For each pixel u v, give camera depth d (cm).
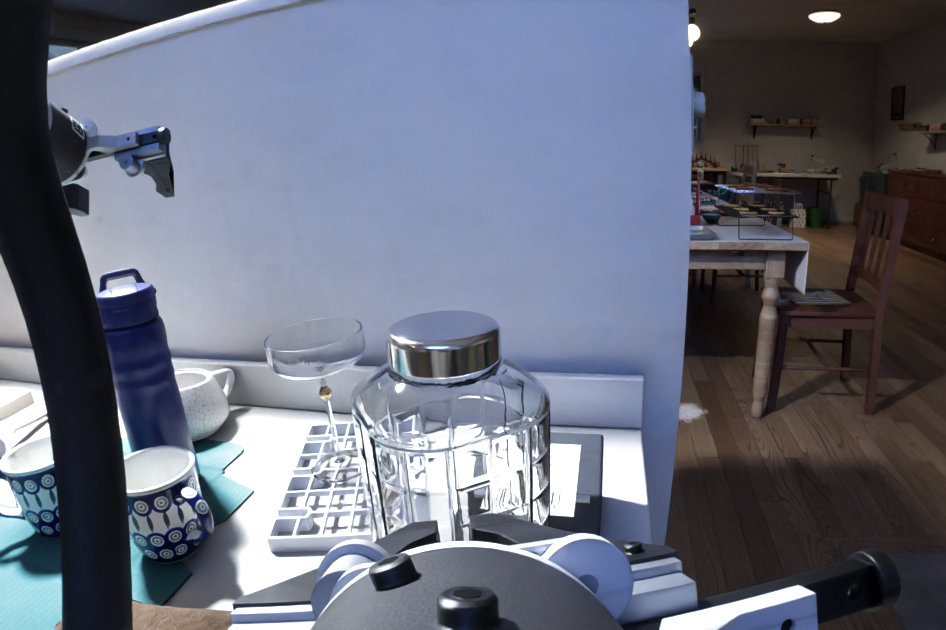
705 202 313.6
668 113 60.4
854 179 712.5
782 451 194.1
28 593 43.5
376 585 6.8
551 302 70.9
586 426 72.0
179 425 59.7
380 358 79.5
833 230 672.5
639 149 62.5
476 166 67.9
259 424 78.5
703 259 206.8
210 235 80.4
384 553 10.7
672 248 65.0
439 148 68.3
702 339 316.2
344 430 74.1
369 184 71.9
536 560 8.2
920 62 547.6
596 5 58.6
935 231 484.3
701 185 536.3
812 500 163.7
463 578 6.6
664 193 63.3
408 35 64.7
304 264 77.9
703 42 712.0
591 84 61.6
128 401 55.8
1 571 46.1
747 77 711.3
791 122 697.7
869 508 154.6
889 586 9.1
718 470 187.9
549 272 69.7
